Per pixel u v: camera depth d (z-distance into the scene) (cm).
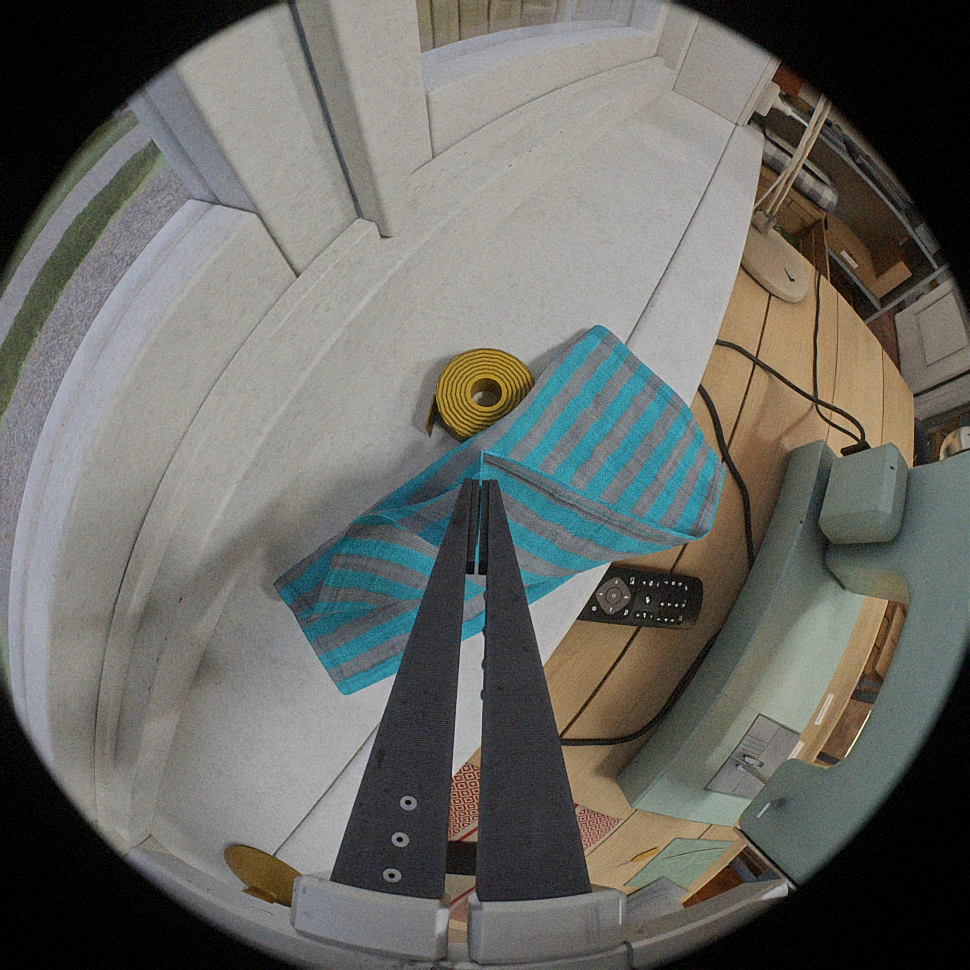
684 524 16.6
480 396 18.0
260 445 13.3
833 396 35.4
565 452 17.0
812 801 10.5
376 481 17.4
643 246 19.6
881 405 35.4
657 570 32.3
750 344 36.0
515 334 18.5
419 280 16.5
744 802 22.1
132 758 10.5
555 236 19.6
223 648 16.1
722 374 35.3
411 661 6.2
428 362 18.3
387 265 14.2
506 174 15.6
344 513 17.2
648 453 17.3
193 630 13.9
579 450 17.2
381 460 17.5
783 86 16.1
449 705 5.5
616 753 29.5
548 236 19.6
